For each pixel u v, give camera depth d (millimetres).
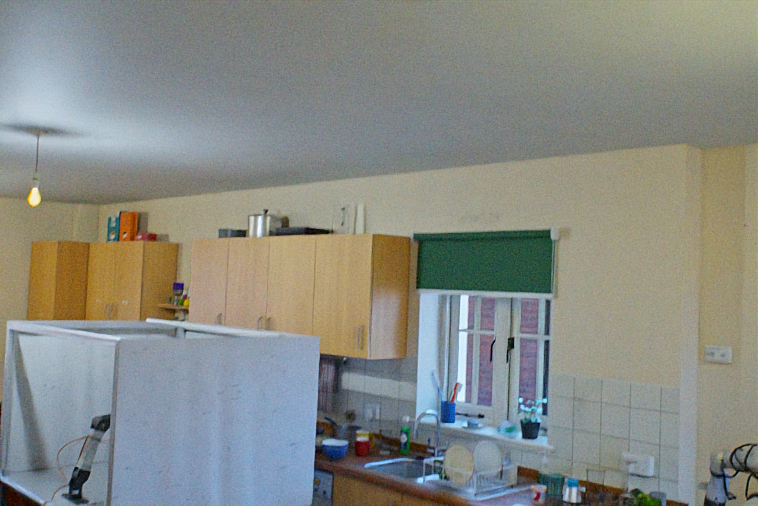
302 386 4129
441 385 4848
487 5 2002
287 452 4060
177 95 3102
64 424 4769
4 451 4500
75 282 7210
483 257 4412
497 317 4575
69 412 4793
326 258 4898
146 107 3339
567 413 3995
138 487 3528
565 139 3664
